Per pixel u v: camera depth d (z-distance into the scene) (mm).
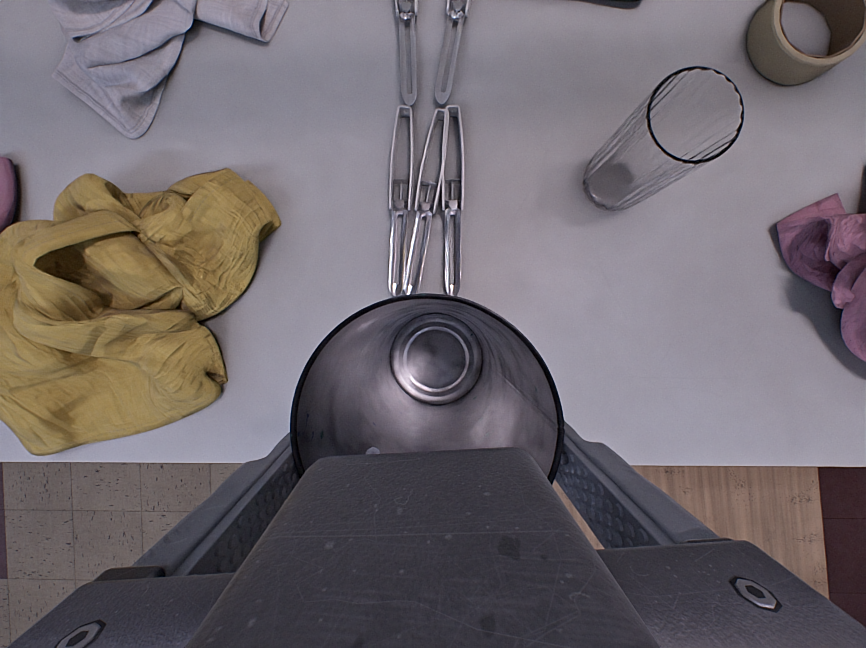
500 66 295
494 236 300
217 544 69
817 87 288
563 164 296
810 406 296
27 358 253
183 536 69
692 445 300
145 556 65
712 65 290
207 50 303
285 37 301
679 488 417
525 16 294
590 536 422
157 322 256
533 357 107
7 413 270
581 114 295
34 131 310
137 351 269
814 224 277
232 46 302
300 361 309
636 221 296
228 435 313
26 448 304
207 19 292
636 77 292
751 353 296
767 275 294
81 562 1231
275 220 303
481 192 299
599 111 294
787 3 286
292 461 108
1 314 246
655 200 295
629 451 302
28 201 313
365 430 176
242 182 276
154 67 291
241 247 271
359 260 305
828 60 264
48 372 268
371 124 301
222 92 304
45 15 307
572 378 302
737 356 297
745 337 296
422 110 299
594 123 294
